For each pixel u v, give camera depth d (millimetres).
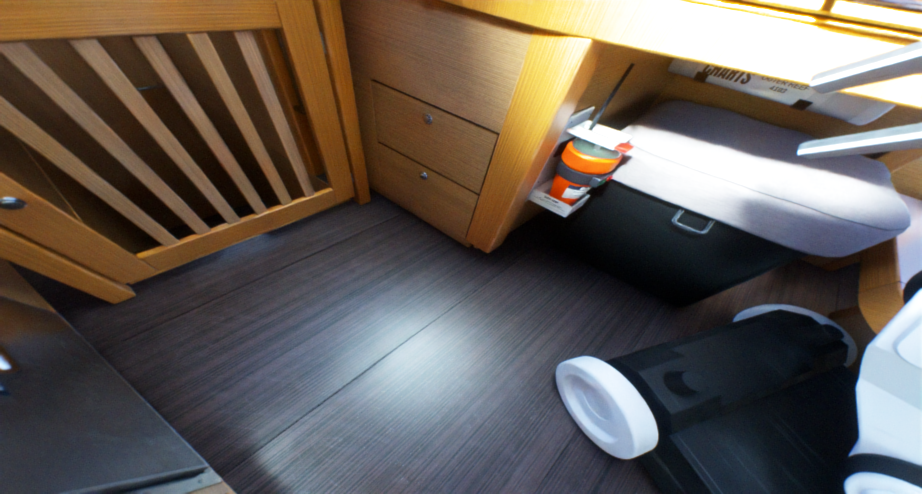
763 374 559
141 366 608
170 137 538
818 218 501
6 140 934
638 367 526
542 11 366
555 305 826
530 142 516
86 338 633
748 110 798
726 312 878
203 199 1761
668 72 780
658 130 619
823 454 493
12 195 457
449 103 575
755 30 313
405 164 802
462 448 573
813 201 500
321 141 745
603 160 566
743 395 527
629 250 810
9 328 414
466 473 547
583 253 912
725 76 661
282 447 543
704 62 349
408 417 599
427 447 568
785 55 319
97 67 423
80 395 386
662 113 701
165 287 733
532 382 674
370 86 685
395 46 566
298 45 563
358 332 709
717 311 876
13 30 357
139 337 646
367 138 835
